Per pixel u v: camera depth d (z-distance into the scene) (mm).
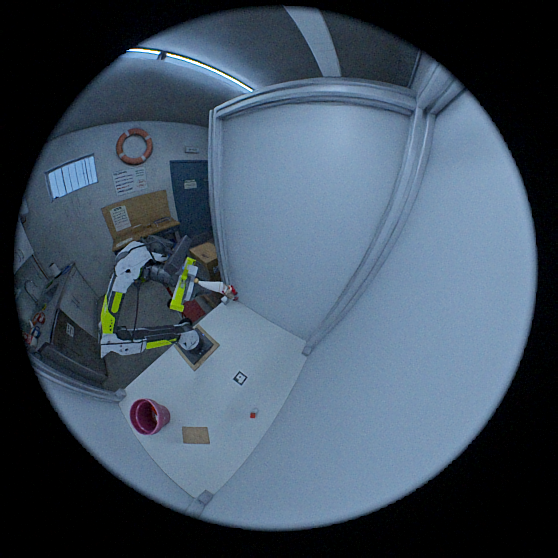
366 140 153
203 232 3082
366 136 148
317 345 494
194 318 1491
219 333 597
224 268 612
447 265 63
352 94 92
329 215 285
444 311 54
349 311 333
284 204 331
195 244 3018
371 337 161
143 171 1247
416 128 70
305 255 379
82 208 591
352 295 321
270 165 288
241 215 430
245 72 427
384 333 134
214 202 413
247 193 371
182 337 385
